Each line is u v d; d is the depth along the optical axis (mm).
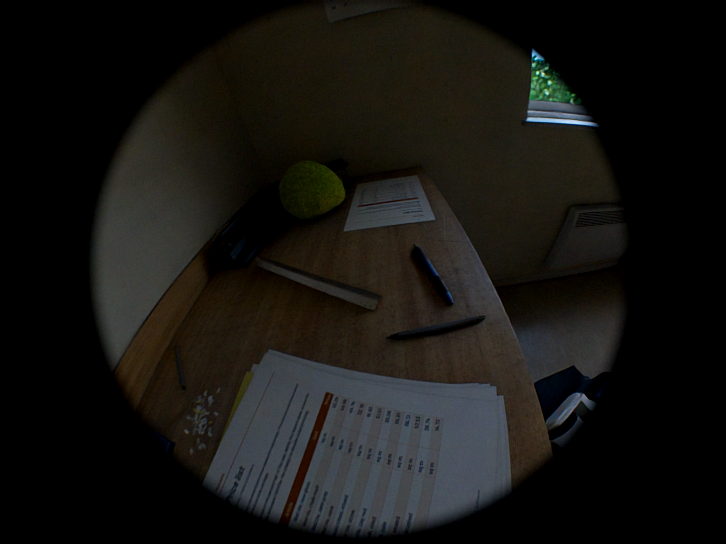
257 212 538
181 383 226
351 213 495
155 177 311
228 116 524
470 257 299
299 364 227
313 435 163
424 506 100
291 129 629
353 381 200
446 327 221
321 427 168
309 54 447
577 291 954
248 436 167
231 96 525
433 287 275
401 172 652
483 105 516
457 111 547
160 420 186
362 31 396
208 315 339
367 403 179
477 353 193
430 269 288
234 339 283
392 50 434
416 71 473
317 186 447
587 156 537
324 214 531
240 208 579
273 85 513
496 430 129
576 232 731
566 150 550
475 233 911
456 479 110
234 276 417
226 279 417
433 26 366
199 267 408
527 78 415
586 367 649
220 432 175
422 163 700
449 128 594
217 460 145
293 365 227
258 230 537
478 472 109
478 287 255
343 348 239
